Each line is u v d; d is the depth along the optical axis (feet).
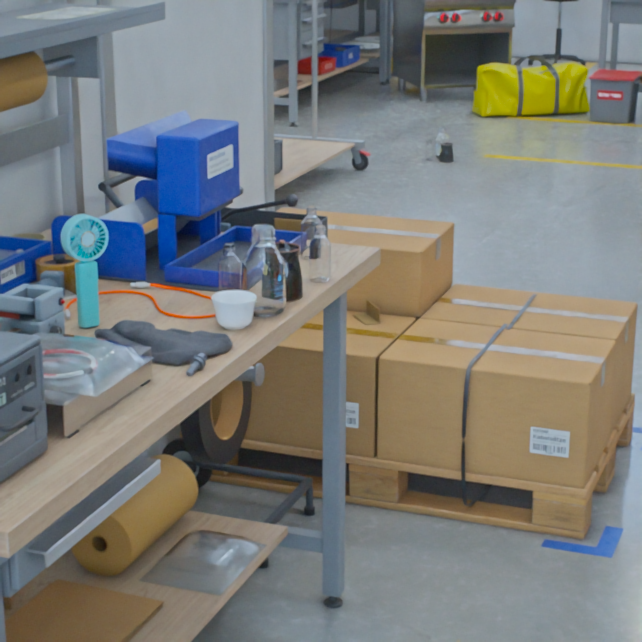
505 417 13.248
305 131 31.897
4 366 7.033
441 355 13.567
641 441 15.485
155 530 11.380
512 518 13.545
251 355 9.124
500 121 33.116
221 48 14.760
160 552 11.575
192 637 10.436
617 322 14.511
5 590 7.120
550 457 13.211
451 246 15.556
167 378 8.555
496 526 13.553
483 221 24.410
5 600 10.697
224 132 10.628
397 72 37.039
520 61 33.762
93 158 12.590
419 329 14.282
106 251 10.413
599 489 14.261
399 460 13.737
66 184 11.891
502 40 36.155
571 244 23.038
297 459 15.002
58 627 10.391
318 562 12.865
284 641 11.594
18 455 7.246
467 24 35.008
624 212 25.037
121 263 10.399
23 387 7.213
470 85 35.624
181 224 11.412
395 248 14.566
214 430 12.878
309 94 36.540
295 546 12.074
